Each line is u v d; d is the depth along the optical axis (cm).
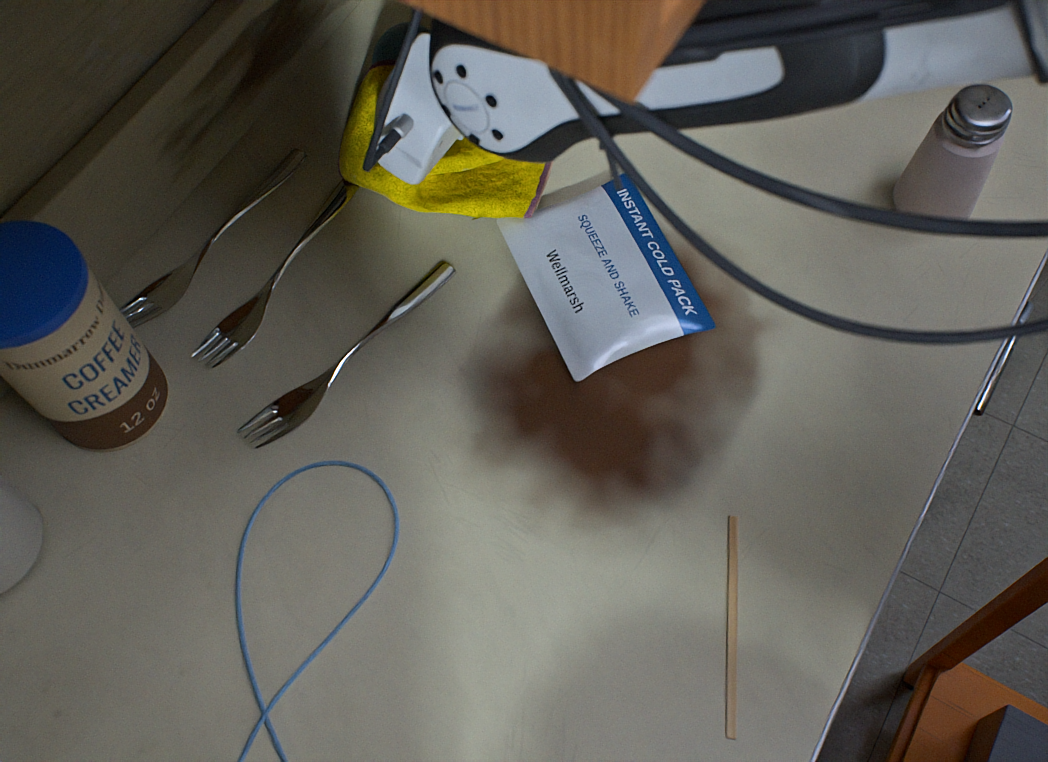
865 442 74.4
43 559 72.4
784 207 83.5
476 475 74.1
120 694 68.2
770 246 81.9
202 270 82.4
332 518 73.0
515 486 73.6
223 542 72.5
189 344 79.5
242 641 69.1
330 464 74.6
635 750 65.7
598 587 70.3
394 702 67.4
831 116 87.4
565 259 79.7
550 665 68.1
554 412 76.1
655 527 72.0
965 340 45.9
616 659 68.2
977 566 163.0
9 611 70.9
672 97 48.7
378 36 92.8
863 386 76.3
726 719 66.2
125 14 74.6
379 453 75.1
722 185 84.7
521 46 38.0
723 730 66.1
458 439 75.4
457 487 73.7
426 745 66.2
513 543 71.8
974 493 168.2
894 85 44.3
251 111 87.7
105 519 73.5
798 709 66.5
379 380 77.7
